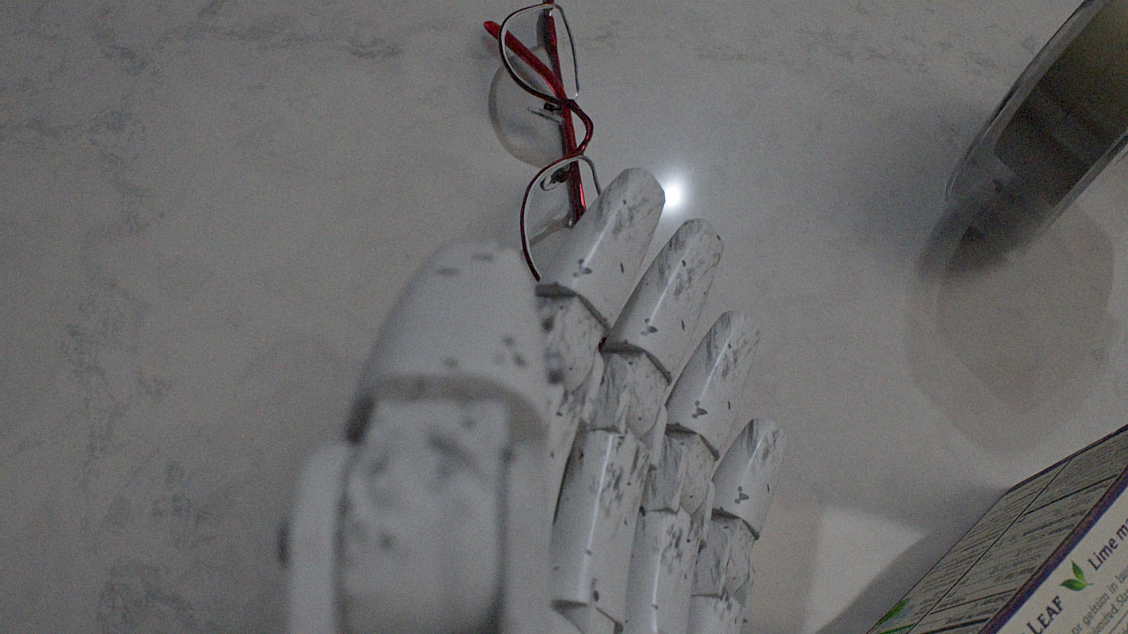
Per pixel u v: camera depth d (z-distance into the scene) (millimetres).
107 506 194
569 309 125
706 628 143
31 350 212
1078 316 233
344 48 267
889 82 272
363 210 237
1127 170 261
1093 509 131
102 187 238
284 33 269
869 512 203
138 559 189
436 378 52
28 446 200
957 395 219
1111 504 131
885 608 192
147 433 203
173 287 223
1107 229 249
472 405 52
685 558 137
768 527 200
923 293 234
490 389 53
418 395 53
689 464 147
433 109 256
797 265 236
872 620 191
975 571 157
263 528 194
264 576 189
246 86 258
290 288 225
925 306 232
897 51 279
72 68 260
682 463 144
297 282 226
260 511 196
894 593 194
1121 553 127
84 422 204
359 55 266
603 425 130
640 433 139
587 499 123
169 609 184
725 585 154
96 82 257
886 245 241
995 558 153
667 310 144
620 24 277
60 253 227
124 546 190
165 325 218
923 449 211
